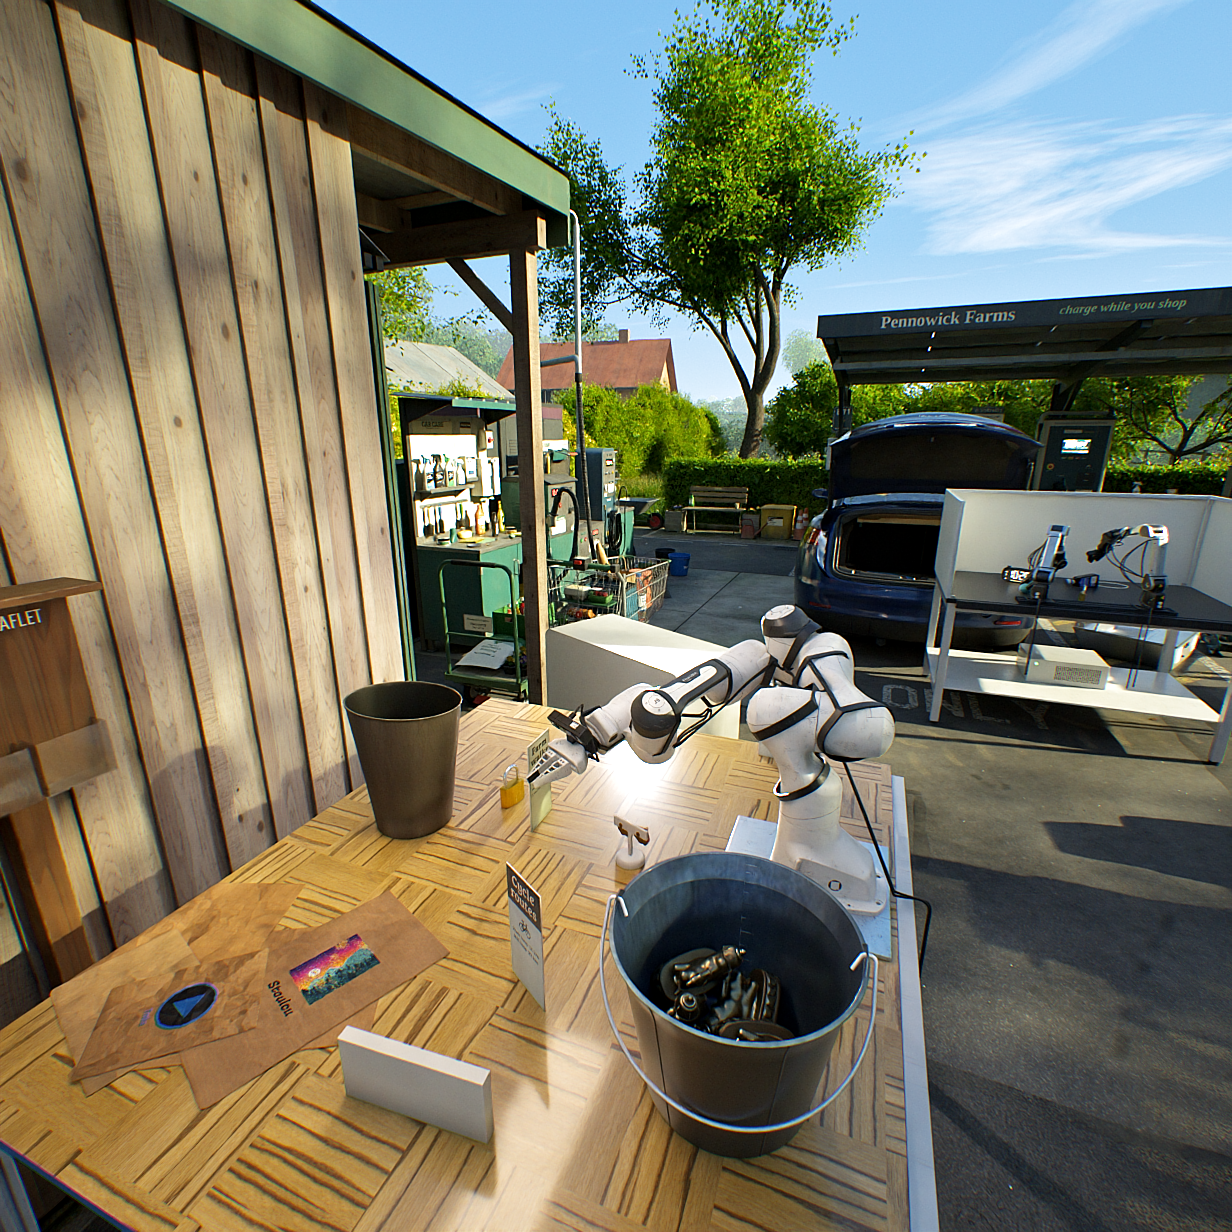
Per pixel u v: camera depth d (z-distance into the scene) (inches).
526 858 51.96
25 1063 35.02
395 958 41.94
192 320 57.91
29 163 46.18
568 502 237.79
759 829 55.06
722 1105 28.61
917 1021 37.57
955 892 96.40
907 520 212.69
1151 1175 59.49
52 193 48.03
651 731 49.00
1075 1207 57.03
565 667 109.54
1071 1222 55.95
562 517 234.64
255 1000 38.74
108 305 52.18
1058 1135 62.90
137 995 39.09
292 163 65.93
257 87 61.18
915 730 149.44
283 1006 38.39
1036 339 284.14
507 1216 28.11
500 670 161.13
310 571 73.66
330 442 74.27
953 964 83.27
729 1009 34.70
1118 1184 58.78
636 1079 34.09
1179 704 141.01
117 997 38.95
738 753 69.10
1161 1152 61.37
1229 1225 55.71
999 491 164.44
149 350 55.39
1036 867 101.95
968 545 171.06
